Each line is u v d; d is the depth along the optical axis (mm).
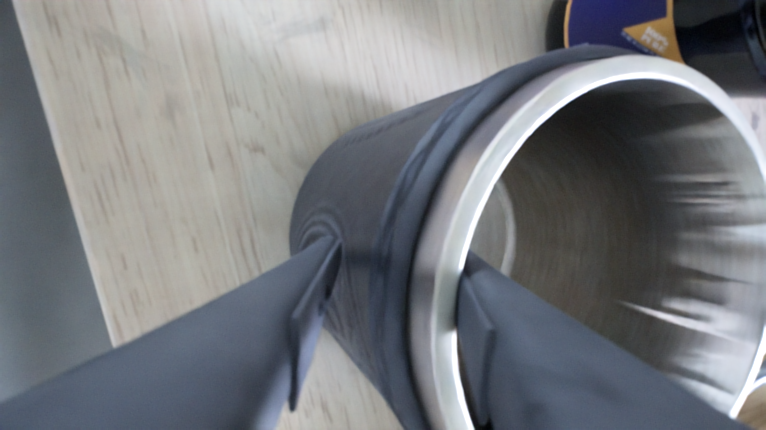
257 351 53
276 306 64
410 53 188
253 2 164
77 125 148
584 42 186
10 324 882
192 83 160
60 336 914
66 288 910
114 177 154
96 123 150
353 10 178
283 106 172
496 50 203
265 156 171
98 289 156
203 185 164
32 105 861
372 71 183
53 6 143
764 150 279
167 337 52
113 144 153
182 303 165
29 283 887
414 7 187
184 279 165
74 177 150
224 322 57
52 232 892
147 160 157
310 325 71
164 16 155
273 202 174
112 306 157
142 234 158
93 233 153
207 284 168
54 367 915
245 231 171
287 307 66
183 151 161
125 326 159
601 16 178
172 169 160
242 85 166
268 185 173
